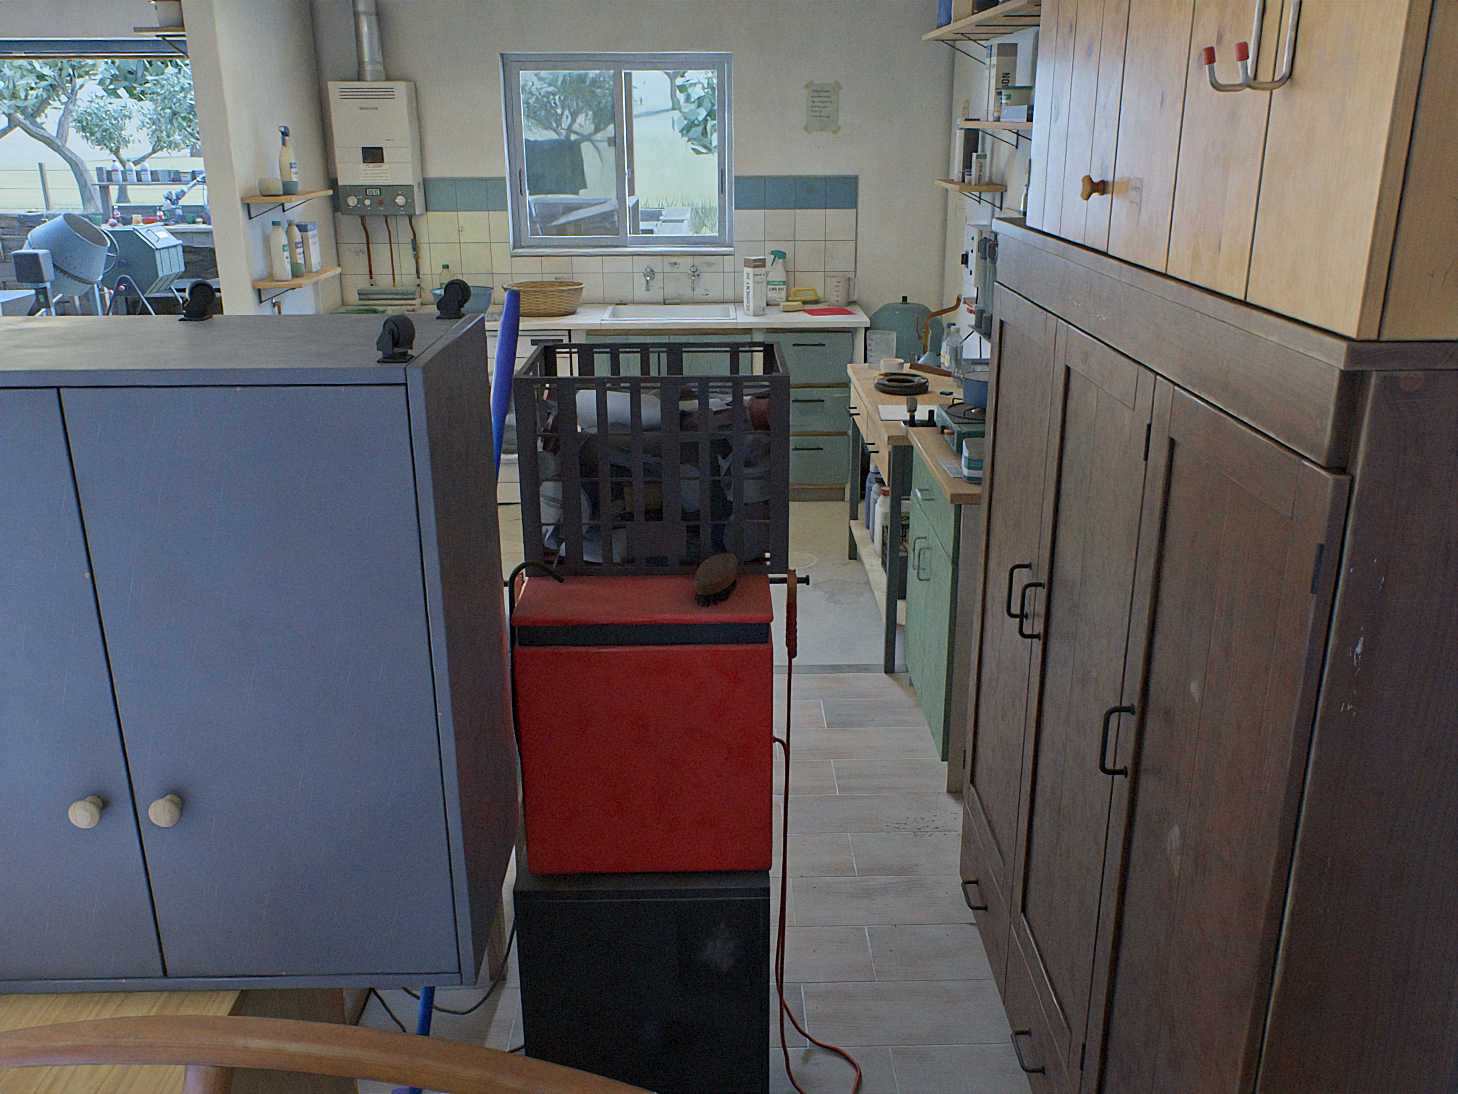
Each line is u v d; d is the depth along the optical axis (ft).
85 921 5.078
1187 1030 5.043
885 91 19.653
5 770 4.848
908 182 20.110
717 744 5.992
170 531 4.547
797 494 19.879
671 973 6.337
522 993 6.357
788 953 9.166
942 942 9.281
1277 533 4.187
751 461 6.151
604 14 19.202
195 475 4.481
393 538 4.574
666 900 6.195
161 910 5.069
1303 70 3.898
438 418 4.615
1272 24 4.109
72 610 4.639
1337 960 4.318
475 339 5.354
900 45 19.438
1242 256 4.361
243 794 4.904
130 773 4.865
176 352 4.658
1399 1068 4.476
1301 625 3.967
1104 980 6.036
